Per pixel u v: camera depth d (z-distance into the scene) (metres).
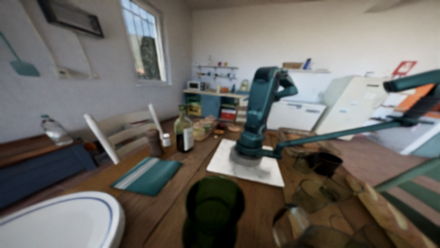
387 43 1.905
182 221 0.278
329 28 2.005
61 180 1.024
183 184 0.377
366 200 0.349
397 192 1.182
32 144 0.896
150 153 0.492
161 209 0.300
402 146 2.002
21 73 0.885
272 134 0.820
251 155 0.467
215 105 2.731
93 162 1.137
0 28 0.786
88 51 1.197
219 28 2.442
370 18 1.832
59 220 0.232
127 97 1.683
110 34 1.322
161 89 2.232
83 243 0.203
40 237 0.206
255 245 0.246
